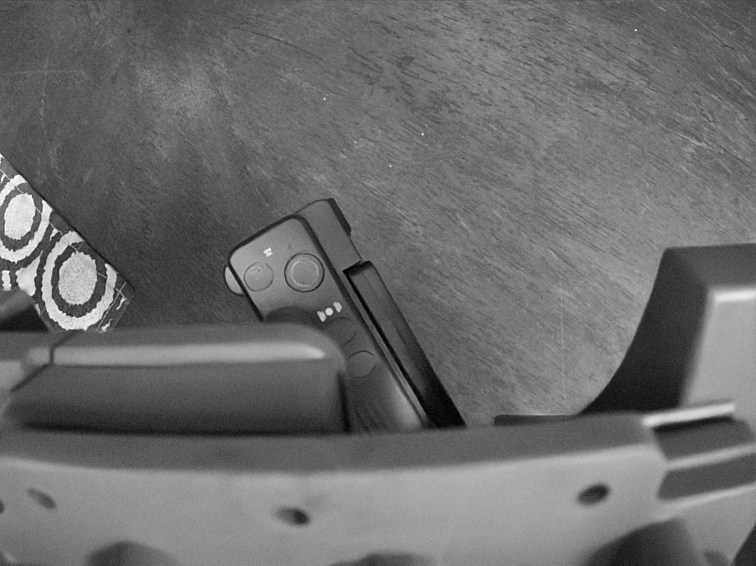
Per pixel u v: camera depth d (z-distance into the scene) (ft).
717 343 0.164
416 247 1.017
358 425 0.444
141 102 1.167
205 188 1.104
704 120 0.965
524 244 0.987
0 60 1.291
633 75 1.001
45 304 1.117
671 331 0.182
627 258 0.954
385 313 0.460
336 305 0.443
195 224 1.095
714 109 0.965
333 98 1.090
